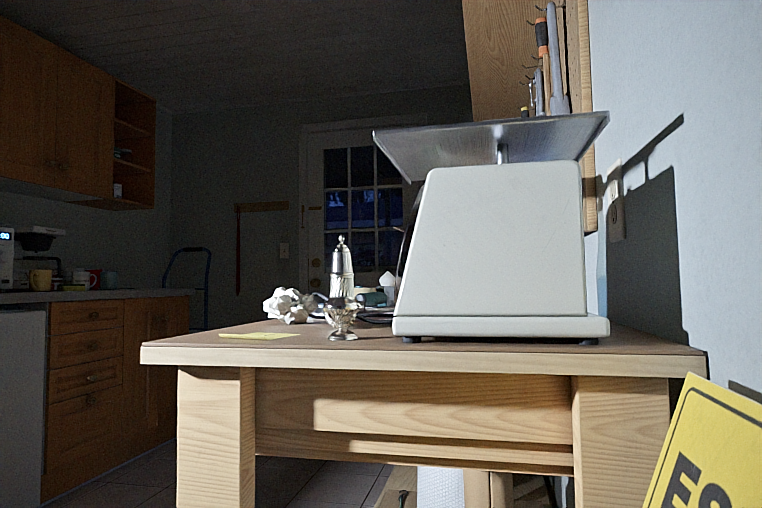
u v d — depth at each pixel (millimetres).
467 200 541
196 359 573
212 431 595
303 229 3474
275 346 553
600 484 496
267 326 789
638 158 648
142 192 3090
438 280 543
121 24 2509
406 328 540
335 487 2193
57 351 2069
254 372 624
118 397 2398
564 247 516
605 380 501
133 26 2530
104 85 2708
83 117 2561
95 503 2069
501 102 2040
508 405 557
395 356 521
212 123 3710
